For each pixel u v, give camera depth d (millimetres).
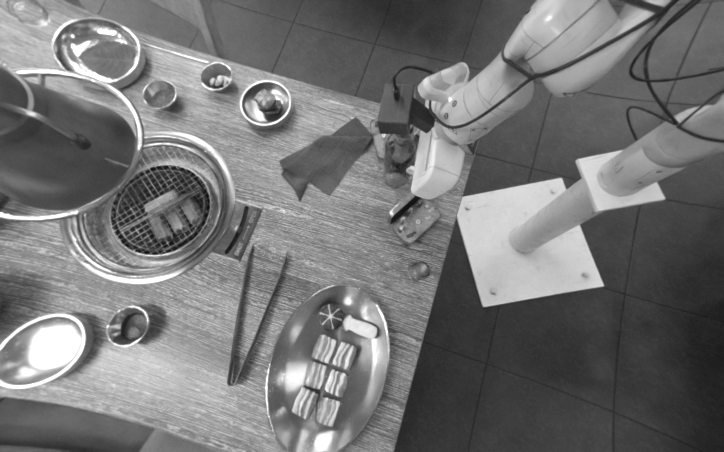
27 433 952
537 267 1440
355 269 741
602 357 1361
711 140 702
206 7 913
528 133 1609
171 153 862
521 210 1504
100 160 554
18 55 889
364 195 784
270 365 679
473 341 1385
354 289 713
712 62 1653
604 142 1585
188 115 849
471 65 1710
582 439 1297
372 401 662
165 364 705
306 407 662
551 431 1303
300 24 1800
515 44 414
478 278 1435
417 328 707
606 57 387
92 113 560
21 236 781
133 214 867
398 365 690
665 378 1344
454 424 1314
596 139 1590
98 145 550
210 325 721
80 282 752
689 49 1675
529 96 475
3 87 472
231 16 1822
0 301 733
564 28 384
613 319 1394
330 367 692
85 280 753
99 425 946
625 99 1633
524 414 1317
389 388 680
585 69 393
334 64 1736
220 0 1847
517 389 1339
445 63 1717
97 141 549
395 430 662
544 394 1333
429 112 576
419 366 1367
